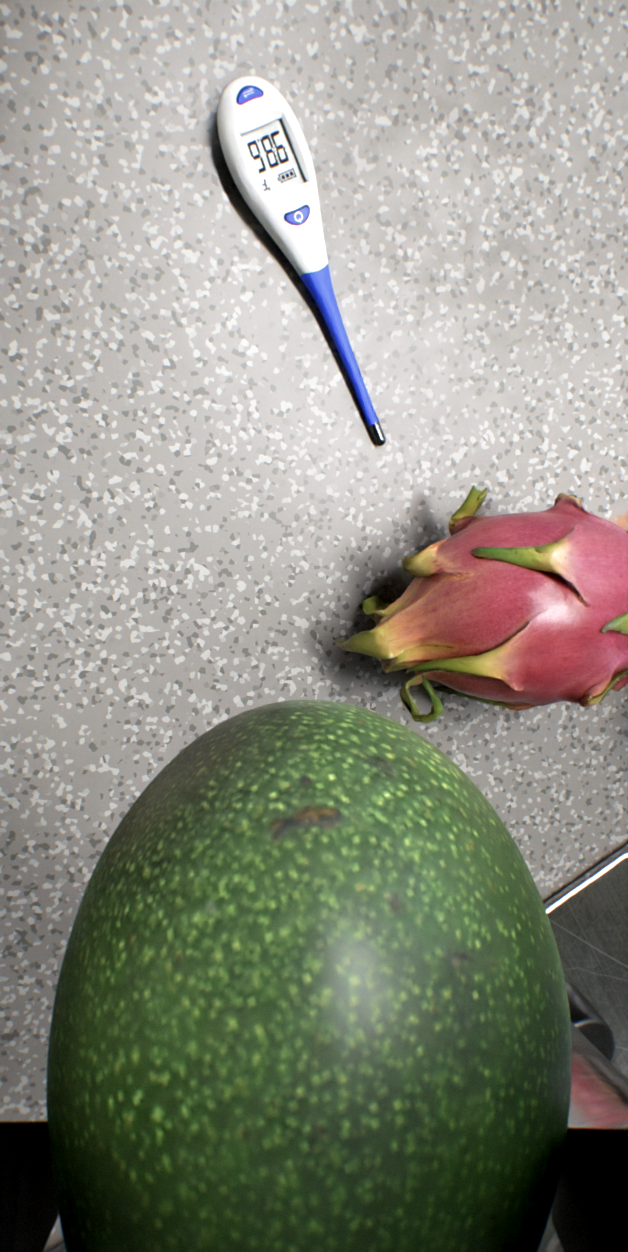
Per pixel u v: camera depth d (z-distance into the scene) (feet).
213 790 0.260
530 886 0.283
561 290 1.052
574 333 1.067
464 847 0.258
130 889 0.252
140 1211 0.217
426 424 1.036
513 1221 0.233
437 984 0.228
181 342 0.941
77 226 0.891
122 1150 0.221
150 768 1.021
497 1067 0.232
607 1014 1.262
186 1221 0.211
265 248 0.947
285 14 0.908
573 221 1.039
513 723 1.148
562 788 1.189
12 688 0.960
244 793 0.254
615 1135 0.250
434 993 0.227
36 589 0.947
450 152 0.983
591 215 1.044
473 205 1.002
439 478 1.054
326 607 1.045
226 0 0.890
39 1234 0.278
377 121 0.954
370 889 0.233
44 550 0.942
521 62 0.986
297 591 1.031
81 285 0.903
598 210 1.046
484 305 1.028
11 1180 0.253
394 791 0.258
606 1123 0.513
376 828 0.245
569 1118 0.522
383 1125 0.213
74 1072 0.240
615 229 1.056
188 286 0.932
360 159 0.957
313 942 0.224
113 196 0.895
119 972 0.238
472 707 1.126
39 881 1.010
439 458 1.049
